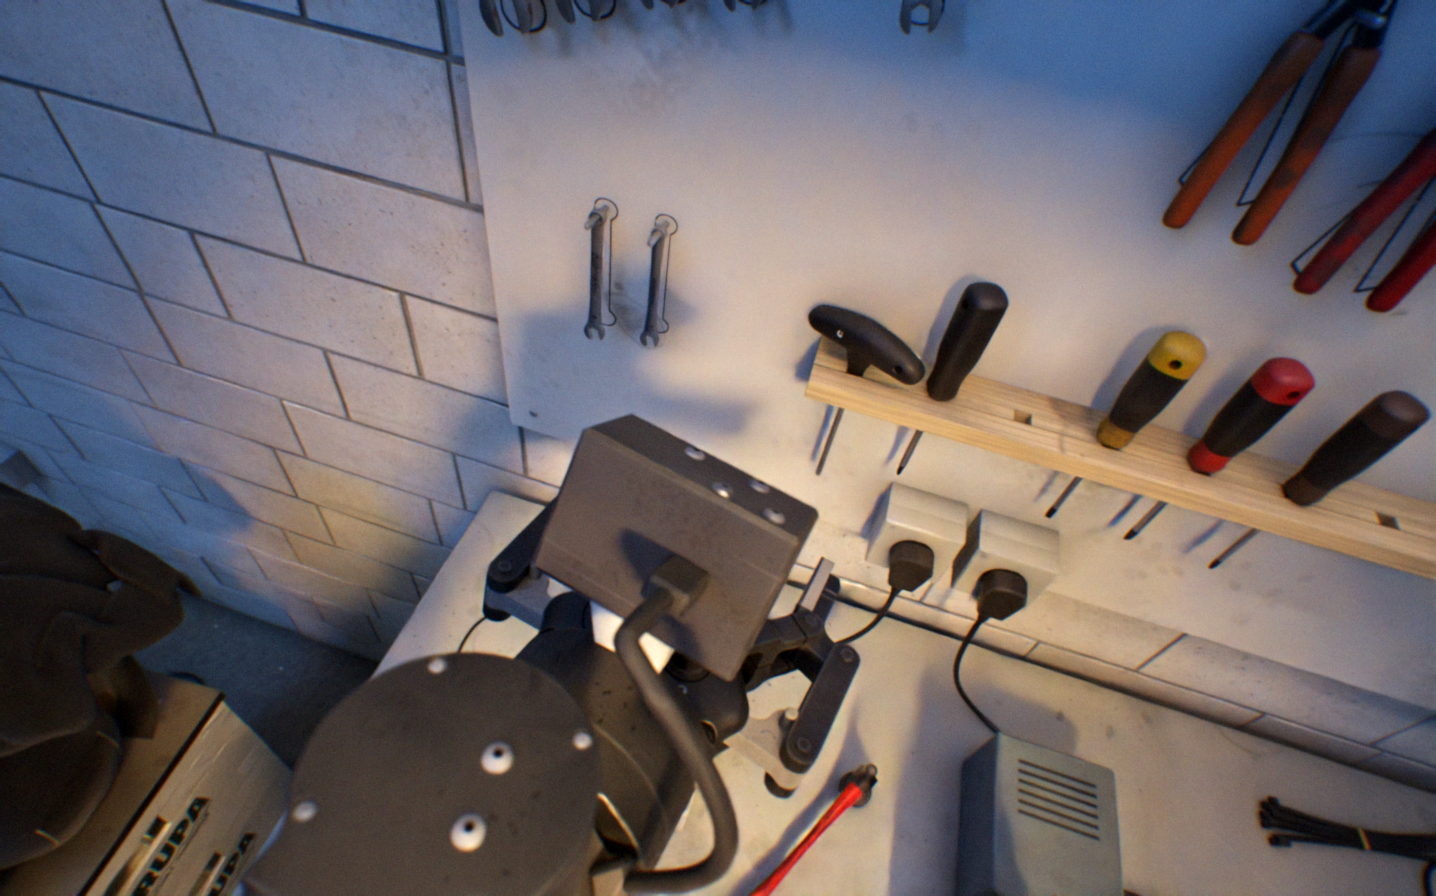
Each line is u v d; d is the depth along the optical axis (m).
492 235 0.629
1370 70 0.360
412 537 1.138
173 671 1.572
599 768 0.149
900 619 0.896
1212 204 0.443
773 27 0.446
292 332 0.851
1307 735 0.818
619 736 0.208
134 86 0.659
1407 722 0.753
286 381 0.930
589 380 0.723
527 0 0.455
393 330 0.794
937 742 0.770
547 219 0.599
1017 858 0.618
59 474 1.394
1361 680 0.697
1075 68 0.415
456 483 0.981
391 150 0.626
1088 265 0.492
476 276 0.699
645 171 0.542
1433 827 0.765
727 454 0.740
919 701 0.797
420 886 0.126
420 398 0.870
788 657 0.300
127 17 0.609
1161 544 0.651
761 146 0.502
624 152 0.536
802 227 0.536
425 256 0.701
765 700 0.780
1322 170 0.414
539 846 0.135
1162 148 0.430
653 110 0.506
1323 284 0.431
